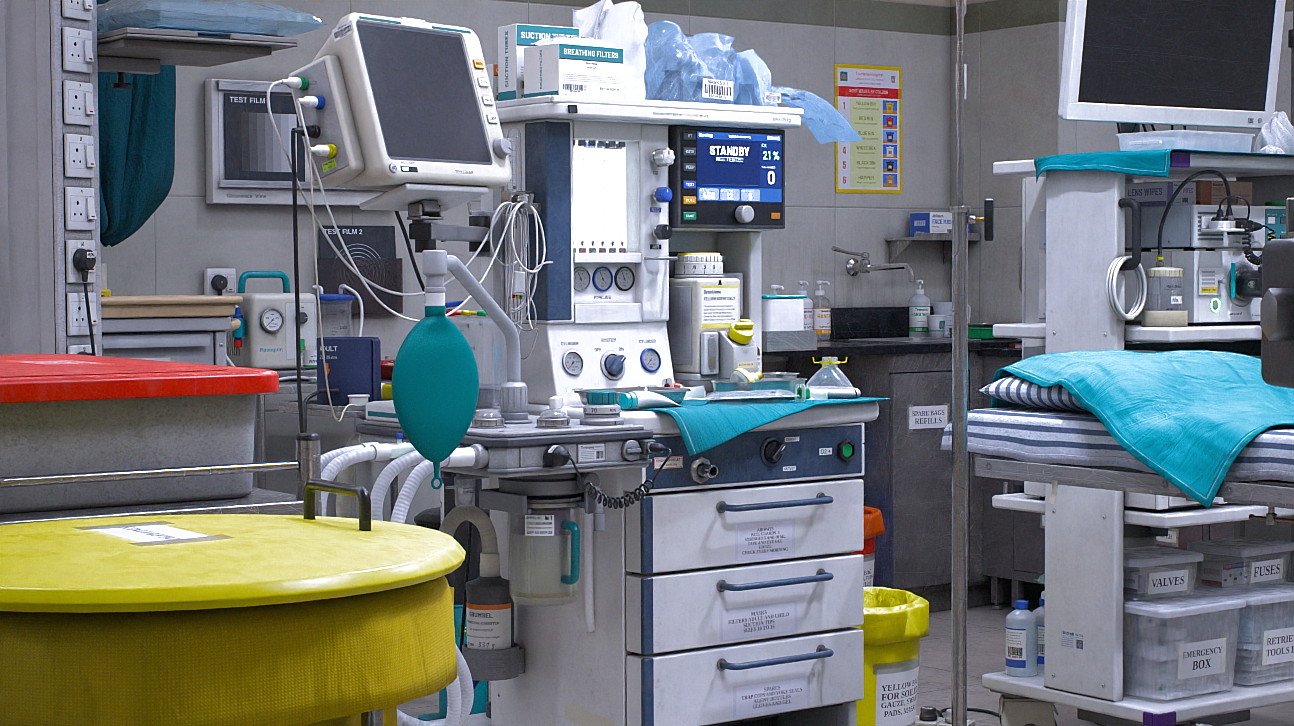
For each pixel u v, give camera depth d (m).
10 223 4.340
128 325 5.176
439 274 3.301
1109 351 3.981
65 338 4.318
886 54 7.449
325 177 3.540
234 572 1.543
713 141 4.094
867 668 4.585
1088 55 4.716
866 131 7.406
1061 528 4.691
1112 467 3.680
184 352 5.276
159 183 5.464
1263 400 3.789
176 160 5.997
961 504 3.510
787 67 7.206
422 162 3.573
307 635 1.552
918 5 7.525
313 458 2.198
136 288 5.943
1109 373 3.735
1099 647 4.611
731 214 4.127
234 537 1.689
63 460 2.106
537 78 3.907
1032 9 7.284
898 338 7.306
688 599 3.783
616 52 3.947
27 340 4.345
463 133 3.688
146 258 5.957
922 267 7.575
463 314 3.799
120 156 5.385
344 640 1.569
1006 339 7.225
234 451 2.207
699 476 3.789
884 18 7.439
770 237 7.189
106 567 1.551
